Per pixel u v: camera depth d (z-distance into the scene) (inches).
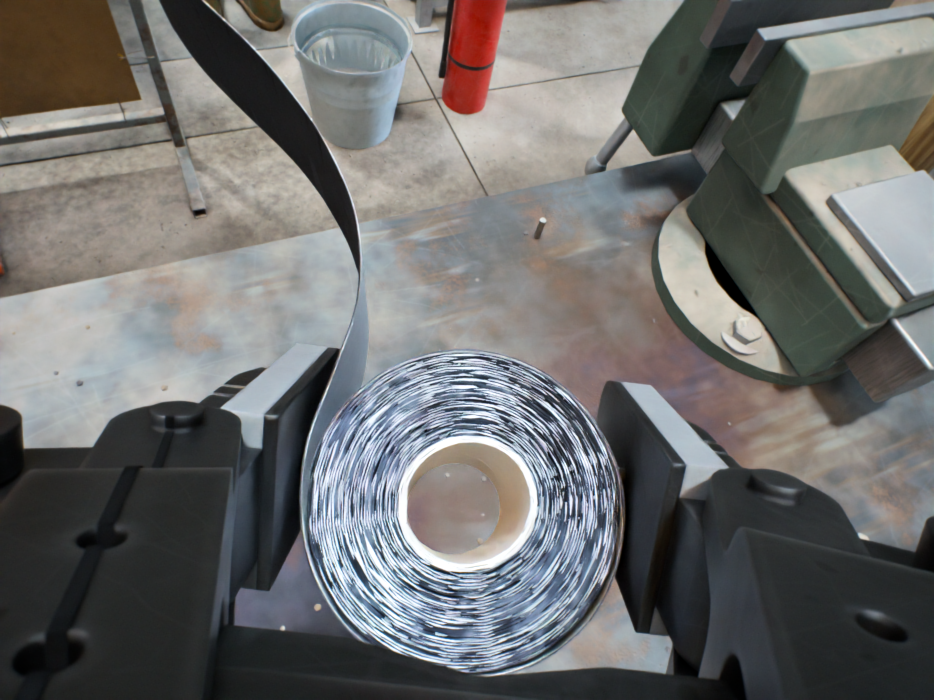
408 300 18.44
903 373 15.91
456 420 3.45
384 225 19.60
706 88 18.24
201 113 67.41
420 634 3.18
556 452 3.45
